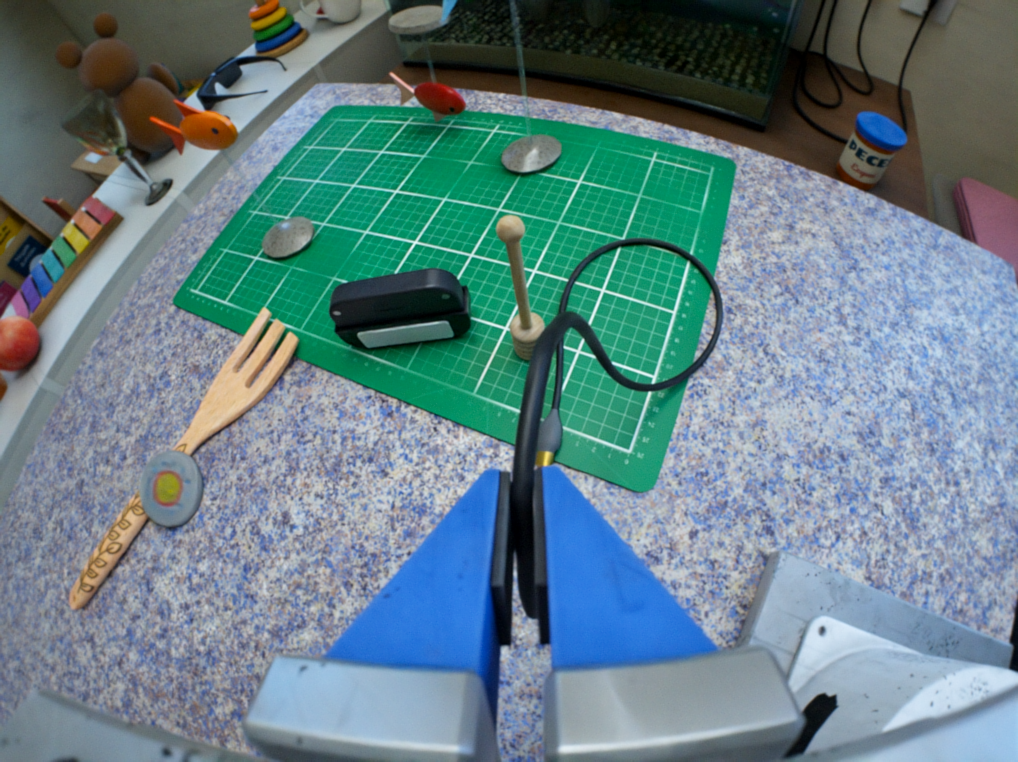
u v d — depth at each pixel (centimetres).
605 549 6.5
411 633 5.3
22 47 118.4
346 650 5.0
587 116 36.7
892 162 42.7
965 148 50.5
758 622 18.6
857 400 23.3
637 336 27.0
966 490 19.7
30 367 48.3
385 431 27.4
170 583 25.4
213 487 27.7
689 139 33.9
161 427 30.6
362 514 25.5
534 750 19.2
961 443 20.8
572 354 27.2
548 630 6.7
